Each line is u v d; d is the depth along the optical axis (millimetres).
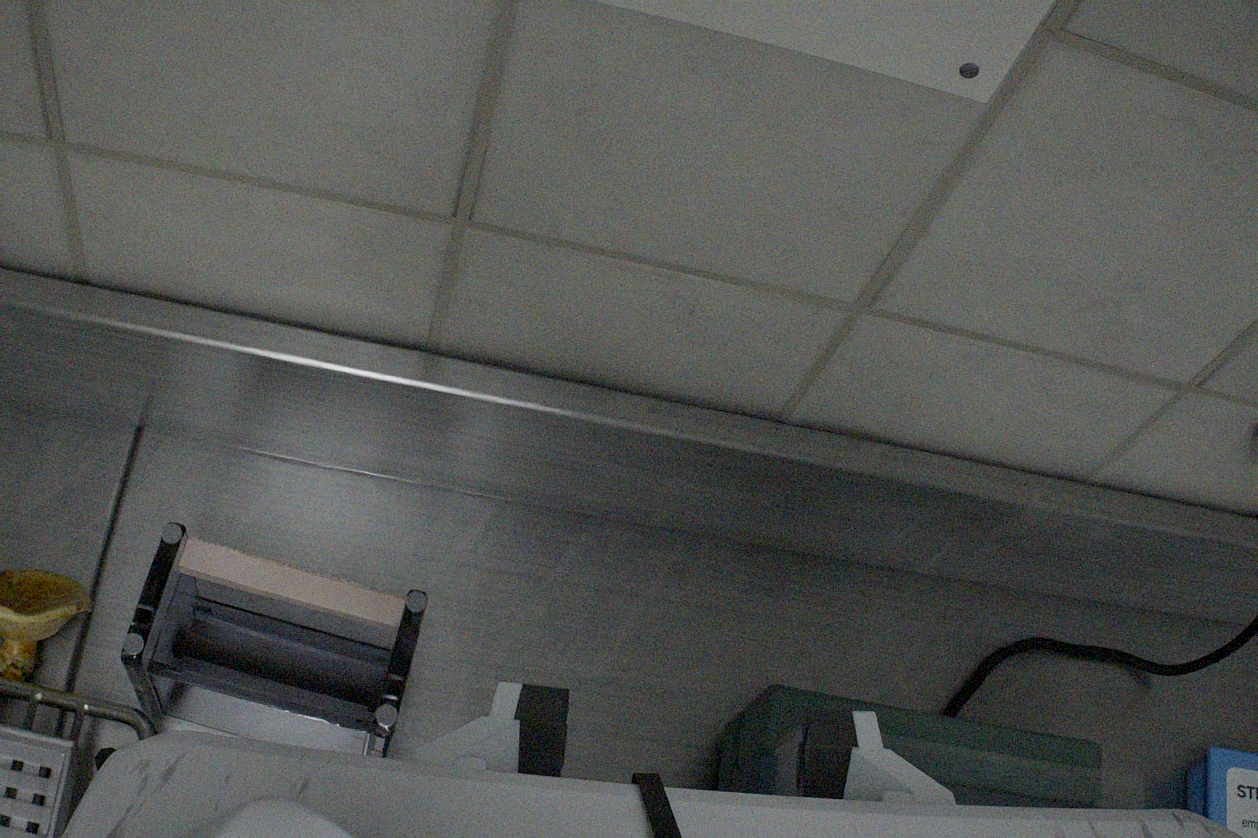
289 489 579
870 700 597
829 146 410
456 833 194
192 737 212
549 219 455
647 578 601
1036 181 414
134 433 573
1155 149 393
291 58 393
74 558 536
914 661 613
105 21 381
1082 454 565
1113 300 465
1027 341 494
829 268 466
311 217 464
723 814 205
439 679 553
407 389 522
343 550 571
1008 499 564
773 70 383
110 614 529
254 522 567
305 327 529
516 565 588
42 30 387
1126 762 613
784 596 614
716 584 608
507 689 257
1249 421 529
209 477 571
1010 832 203
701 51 379
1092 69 367
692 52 380
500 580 583
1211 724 636
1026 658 629
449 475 585
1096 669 635
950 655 619
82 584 532
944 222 437
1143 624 656
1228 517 591
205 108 415
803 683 594
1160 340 484
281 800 99
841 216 440
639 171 429
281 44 388
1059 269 453
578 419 532
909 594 631
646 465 561
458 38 382
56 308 495
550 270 481
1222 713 641
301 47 389
